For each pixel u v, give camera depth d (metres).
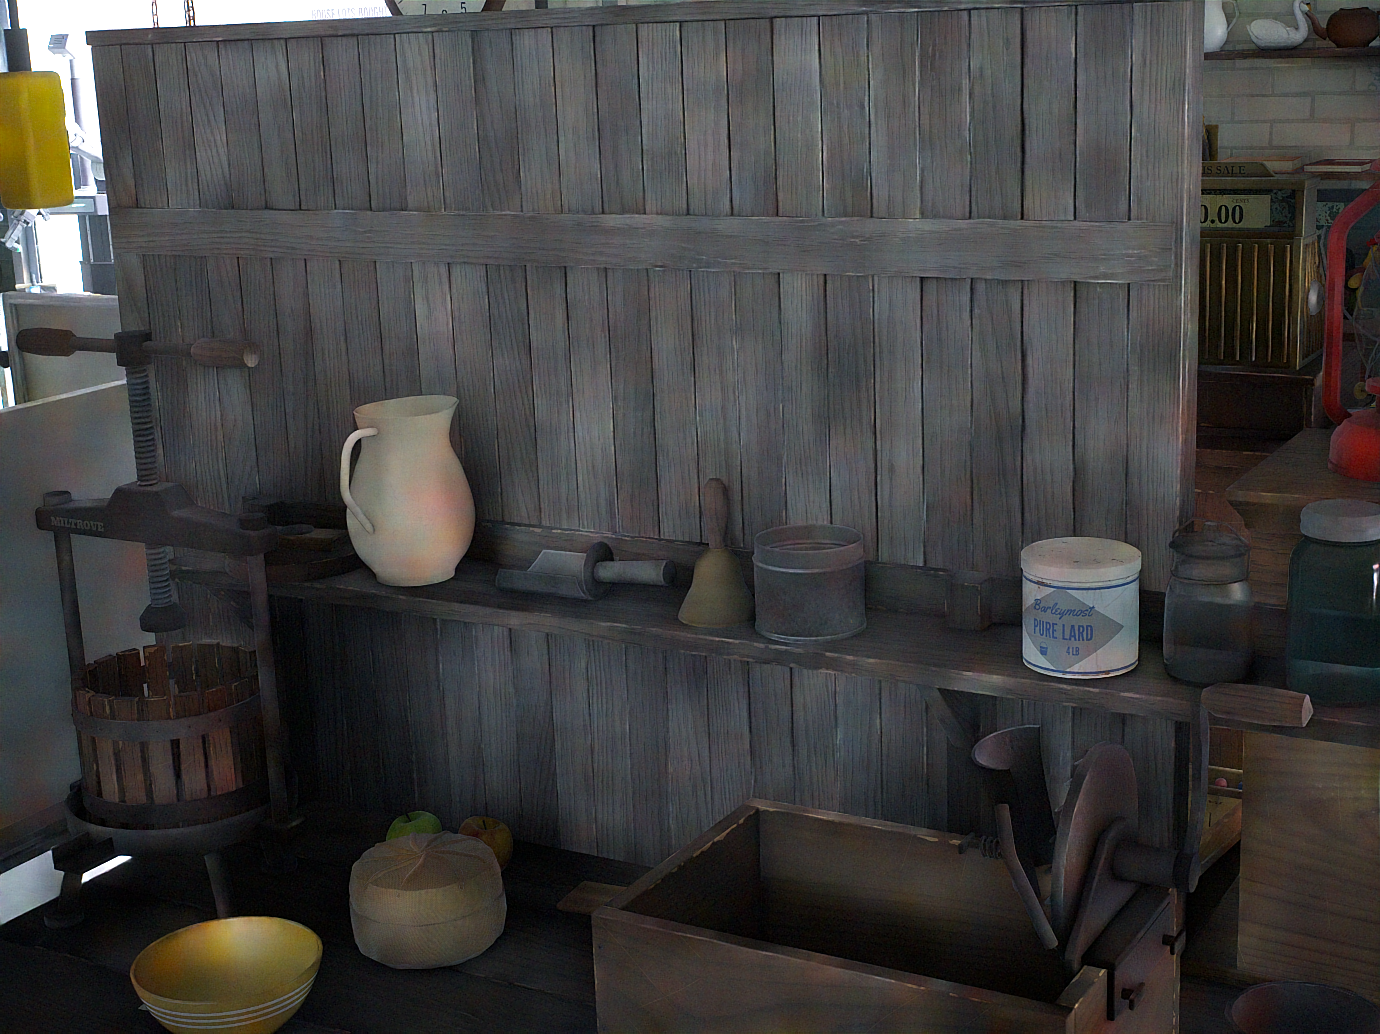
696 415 2.281
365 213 2.443
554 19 2.245
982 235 2.048
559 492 2.400
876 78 2.074
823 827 1.968
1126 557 1.906
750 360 2.226
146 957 2.046
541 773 2.515
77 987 2.162
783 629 2.060
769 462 2.244
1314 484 1.986
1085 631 1.895
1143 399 2.008
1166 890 1.773
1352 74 5.638
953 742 2.104
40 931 2.303
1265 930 2.066
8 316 4.010
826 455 2.205
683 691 2.376
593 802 2.484
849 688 2.259
